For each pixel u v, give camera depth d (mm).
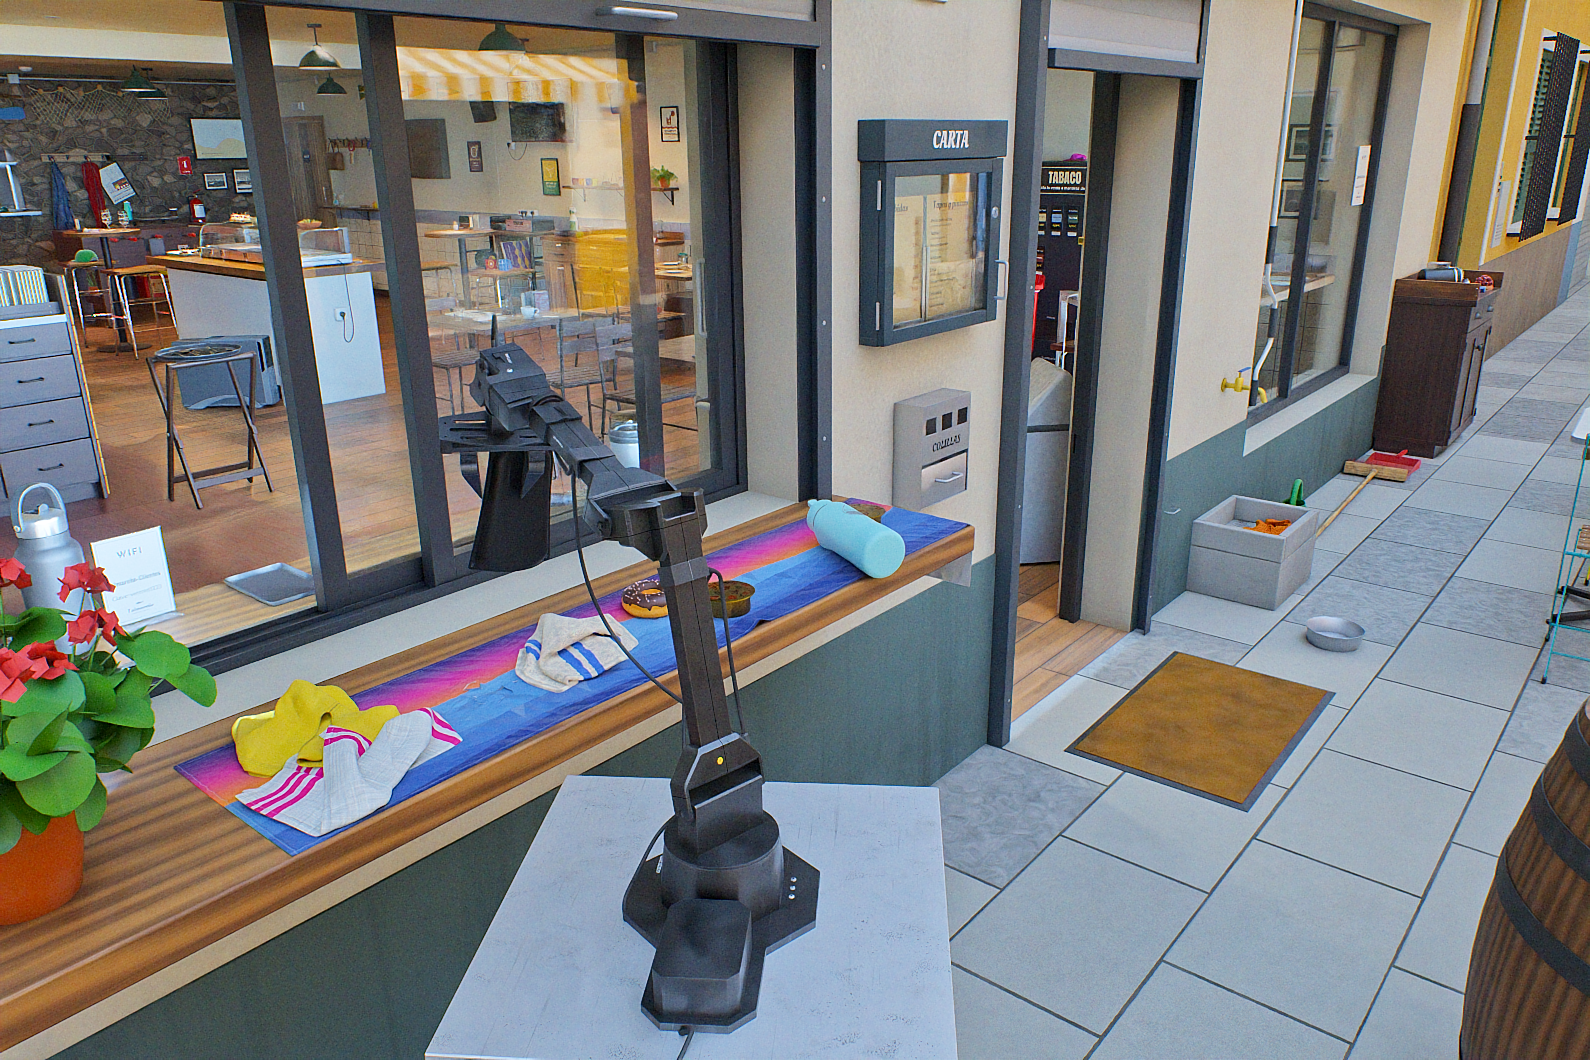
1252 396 3923
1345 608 4486
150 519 5710
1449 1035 2362
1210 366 4406
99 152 13565
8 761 991
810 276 2422
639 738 2300
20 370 5646
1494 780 3287
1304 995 2475
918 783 3233
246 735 1513
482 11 1630
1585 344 9953
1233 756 3411
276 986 1761
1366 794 3224
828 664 2763
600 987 1112
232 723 1602
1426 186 6548
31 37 8310
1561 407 7701
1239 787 3249
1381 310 6420
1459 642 4177
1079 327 4062
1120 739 3514
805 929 1183
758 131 2355
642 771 2318
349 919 1841
